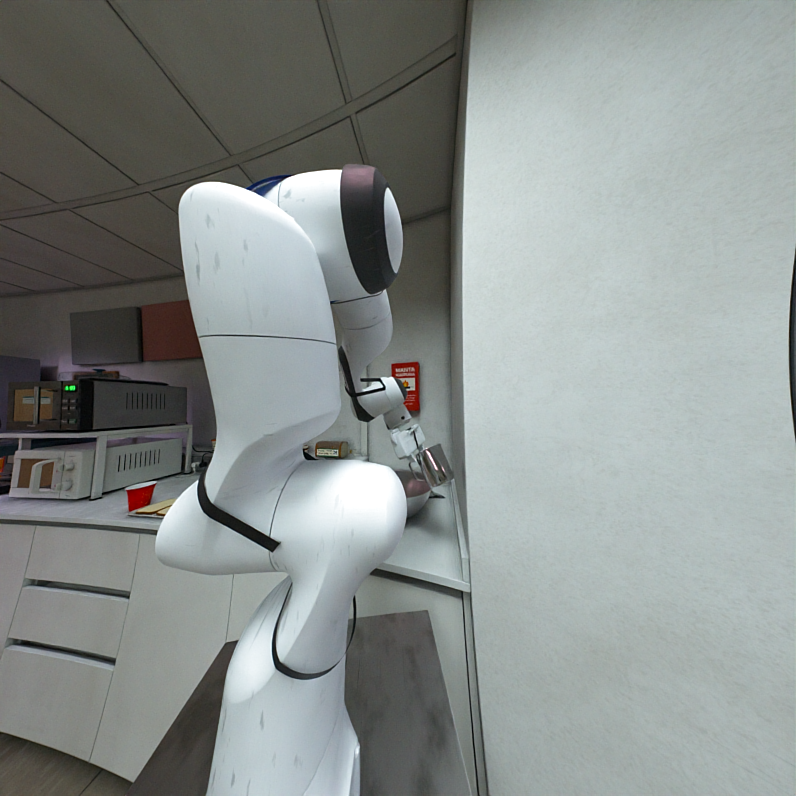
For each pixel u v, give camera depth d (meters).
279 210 0.148
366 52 0.721
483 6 0.532
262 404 0.148
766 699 0.396
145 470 1.281
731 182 0.412
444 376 1.139
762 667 0.395
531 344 0.478
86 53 0.797
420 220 1.199
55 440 1.426
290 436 0.162
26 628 1.007
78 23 0.755
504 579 0.485
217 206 0.130
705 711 0.411
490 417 0.498
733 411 0.398
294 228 0.153
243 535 0.172
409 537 0.675
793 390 0.439
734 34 0.425
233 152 0.953
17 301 2.282
